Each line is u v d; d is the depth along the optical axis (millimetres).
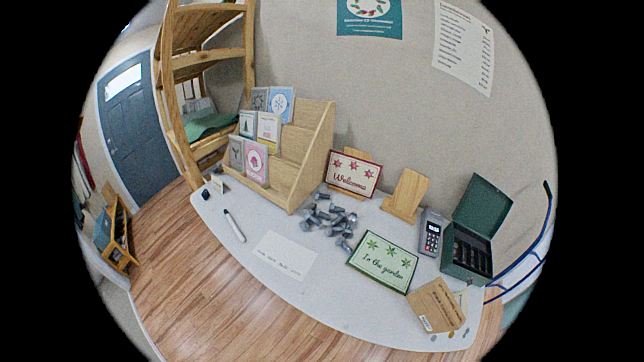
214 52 360
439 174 414
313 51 415
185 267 820
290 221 450
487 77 140
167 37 147
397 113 404
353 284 305
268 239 397
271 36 435
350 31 311
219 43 568
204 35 475
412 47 252
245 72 543
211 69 743
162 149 1343
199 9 159
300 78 509
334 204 468
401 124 416
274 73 549
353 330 214
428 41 209
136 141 912
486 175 285
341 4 248
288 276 320
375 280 300
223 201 494
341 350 511
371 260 341
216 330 510
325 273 330
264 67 552
